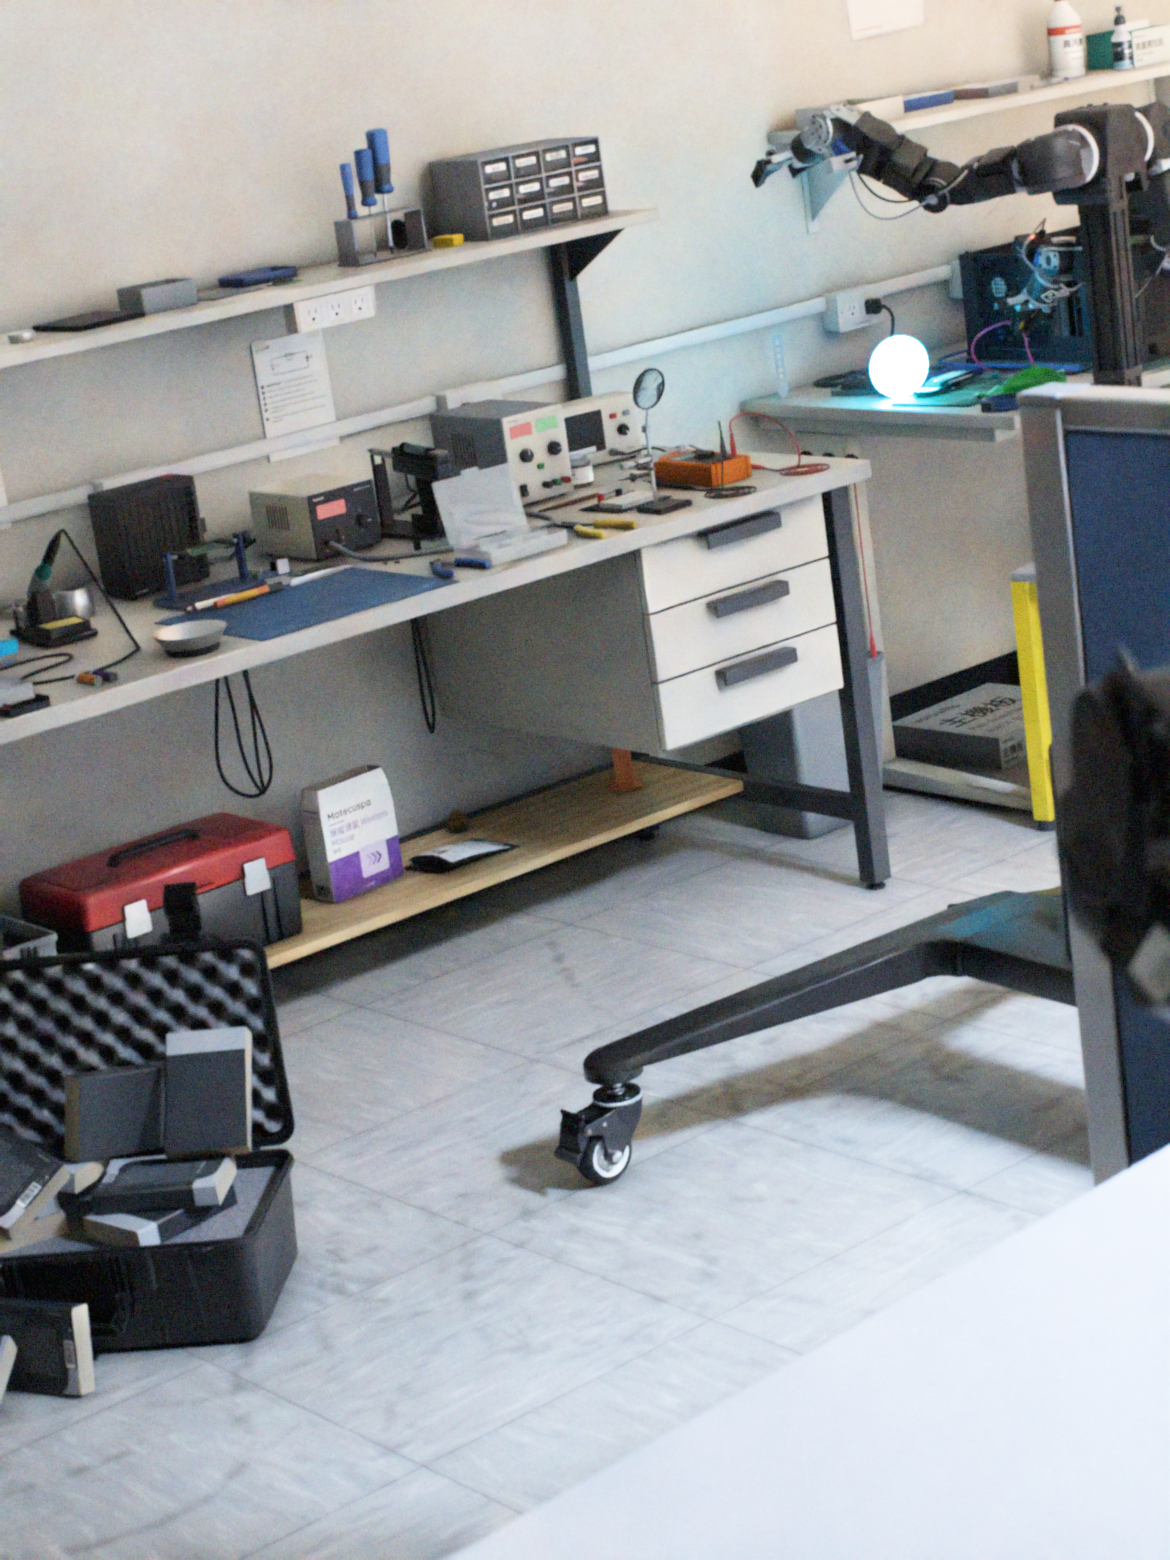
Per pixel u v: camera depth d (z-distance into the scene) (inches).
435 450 196.39
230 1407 149.88
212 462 203.46
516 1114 181.27
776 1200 164.66
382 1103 185.81
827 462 205.07
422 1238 166.06
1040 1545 64.49
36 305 194.46
